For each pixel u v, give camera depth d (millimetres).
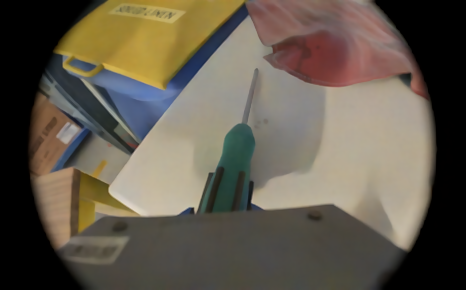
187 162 170
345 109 198
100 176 1042
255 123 190
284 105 200
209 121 191
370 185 159
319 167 168
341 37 185
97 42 298
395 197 153
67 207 191
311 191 158
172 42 286
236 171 131
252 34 261
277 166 168
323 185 160
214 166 169
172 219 75
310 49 186
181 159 172
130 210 339
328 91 210
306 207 81
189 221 73
